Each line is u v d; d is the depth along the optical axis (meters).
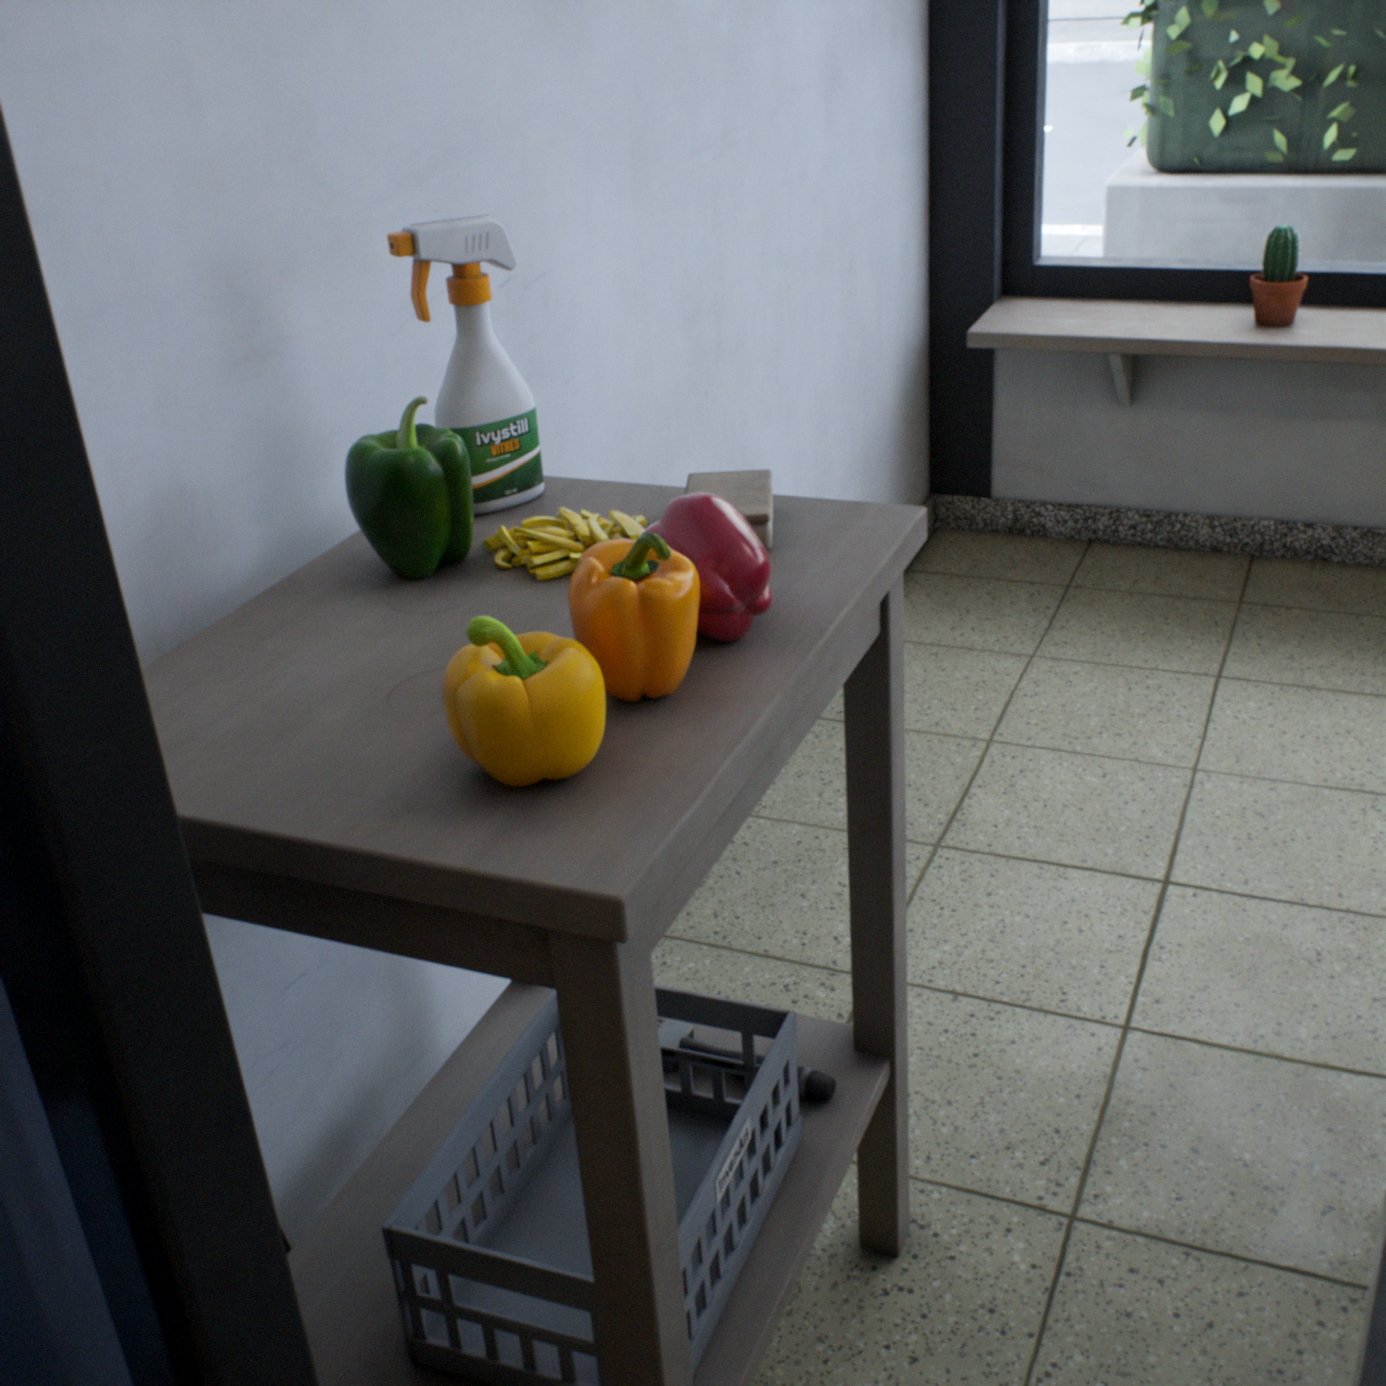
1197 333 2.668
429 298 1.430
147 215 1.097
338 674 1.015
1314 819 2.140
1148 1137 1.630
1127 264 2.887
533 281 1.600
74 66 1.022
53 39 1.004
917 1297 1.466
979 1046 1.772
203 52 1.128
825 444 2.514
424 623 1.079
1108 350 2.694
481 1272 1.062
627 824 0.831
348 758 0.914
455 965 0.867
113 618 0.455
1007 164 2.877
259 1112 1.339
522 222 1.566
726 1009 1.278
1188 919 1.958
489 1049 1.449
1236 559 2.936
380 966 1.487
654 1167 0.892
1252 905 1.975
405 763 0.905
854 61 2.425
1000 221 2.904
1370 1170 1.571
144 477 1.124
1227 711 2.422
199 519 1.183
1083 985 1.856
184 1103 0.510
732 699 0.950
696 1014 1.292
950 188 2.868
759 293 2.175
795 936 1.977
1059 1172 1.594
